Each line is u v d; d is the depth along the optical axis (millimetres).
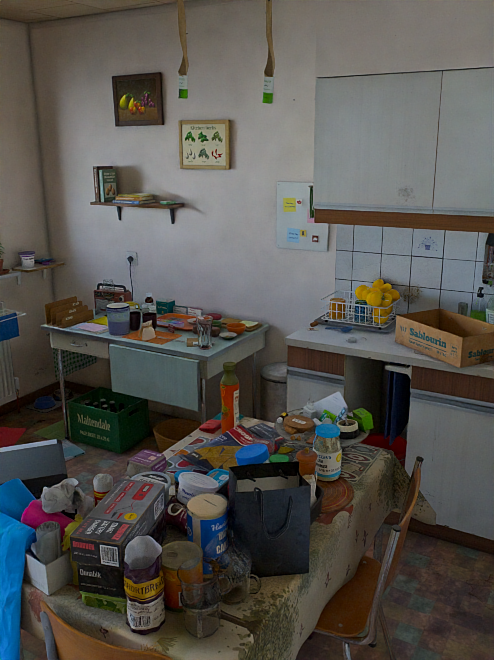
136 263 4117
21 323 4367
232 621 1366
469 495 2758
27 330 4422
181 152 3721
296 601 1501
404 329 2841
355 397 3101
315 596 1607
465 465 2733
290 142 3389
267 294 3691
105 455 3758
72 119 4100
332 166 2973
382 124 2811
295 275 3570
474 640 2343
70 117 4104
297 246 3509
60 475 2549
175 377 3291
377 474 1977
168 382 3324
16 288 4290
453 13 2562
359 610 1868
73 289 4474
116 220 4123
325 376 2987
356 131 2876
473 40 2550
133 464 1911
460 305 3051
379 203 2904
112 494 1517
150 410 4387
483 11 2507
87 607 1411
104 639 1376
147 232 4020
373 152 2861
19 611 1489
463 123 2644
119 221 4113
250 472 1554
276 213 3534
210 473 1887
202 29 3484
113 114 3927
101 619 1377
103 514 1435
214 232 3769
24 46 4088
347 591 1948
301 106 3310
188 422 3842
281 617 1432
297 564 1506
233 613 1389
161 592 1329
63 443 3881
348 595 1931
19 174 4187
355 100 2844
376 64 2761
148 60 3706
